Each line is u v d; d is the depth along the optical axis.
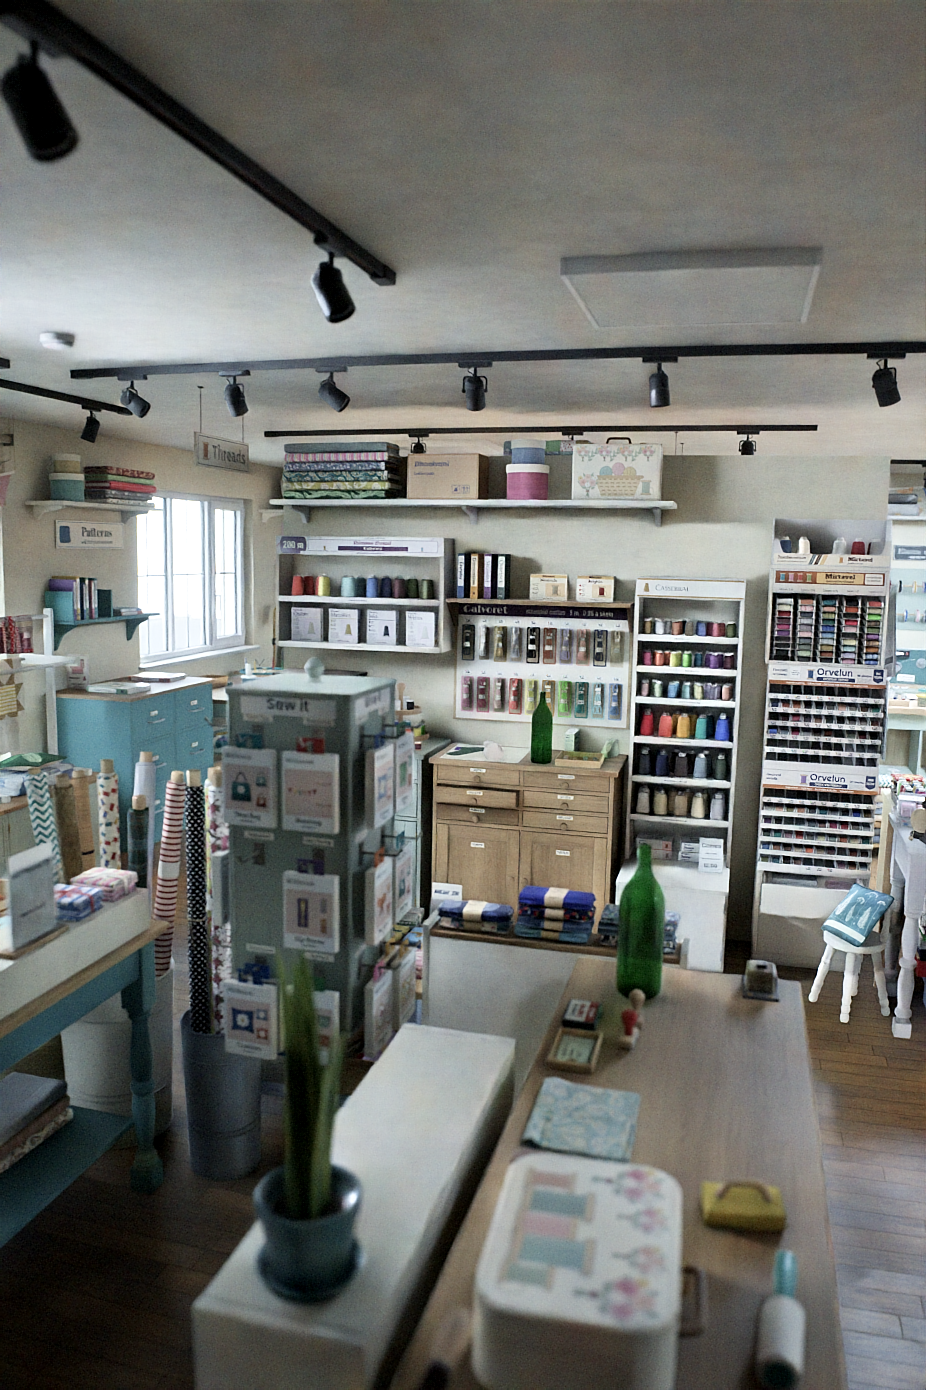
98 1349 2.225
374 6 1.279
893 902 3.933
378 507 5.013
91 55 1.353
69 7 1.276
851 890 4.119
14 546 5.688
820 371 3.790
